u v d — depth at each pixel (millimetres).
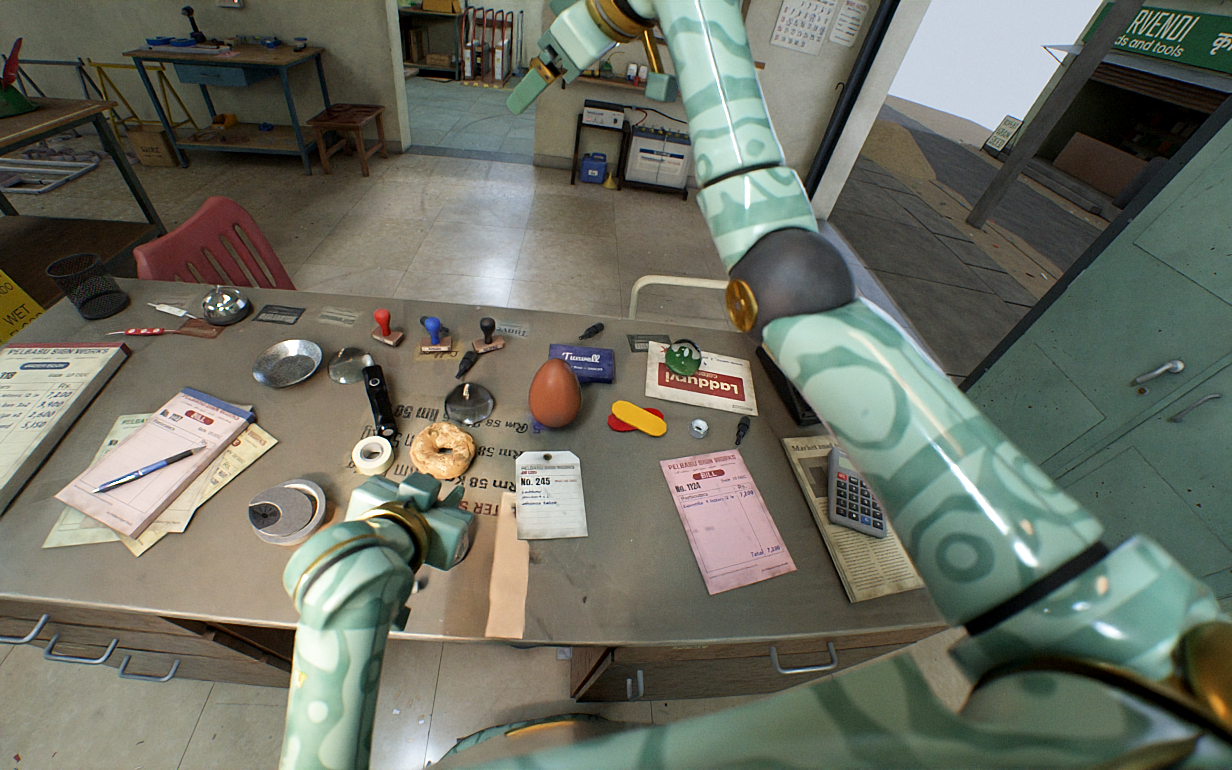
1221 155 874
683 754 119
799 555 621
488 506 601
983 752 120
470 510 592
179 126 3107
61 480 498
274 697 996
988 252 4350
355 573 271
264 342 731
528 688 1132
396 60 3021
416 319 836
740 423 760
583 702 1060
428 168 3309
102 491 484
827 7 2788
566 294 2398
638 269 2692
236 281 1146
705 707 1162
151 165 2802
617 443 713
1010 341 1790
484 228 2762
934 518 196
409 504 393
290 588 273
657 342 901
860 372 237
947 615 192
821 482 707
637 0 327
